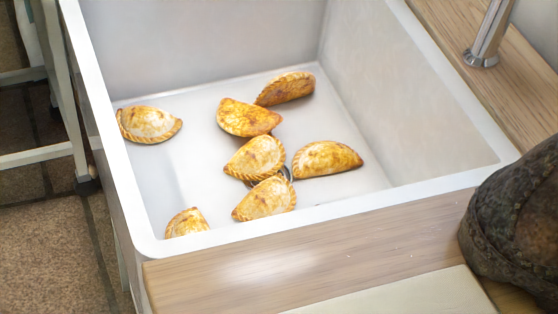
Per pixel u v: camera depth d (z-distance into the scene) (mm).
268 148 1191
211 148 1241
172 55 1263
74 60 1097
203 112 1294
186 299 767
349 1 1193
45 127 2259
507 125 912
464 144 958
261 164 1185
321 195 1173
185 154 1234
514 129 906
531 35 999
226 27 1247
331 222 826
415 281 766
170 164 1220
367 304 749
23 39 2434
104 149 917
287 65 1353
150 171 1211
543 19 973
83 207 2068
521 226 711
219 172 1208
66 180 2127
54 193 2100
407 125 1090
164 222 1145
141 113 1241
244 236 829
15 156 1896
